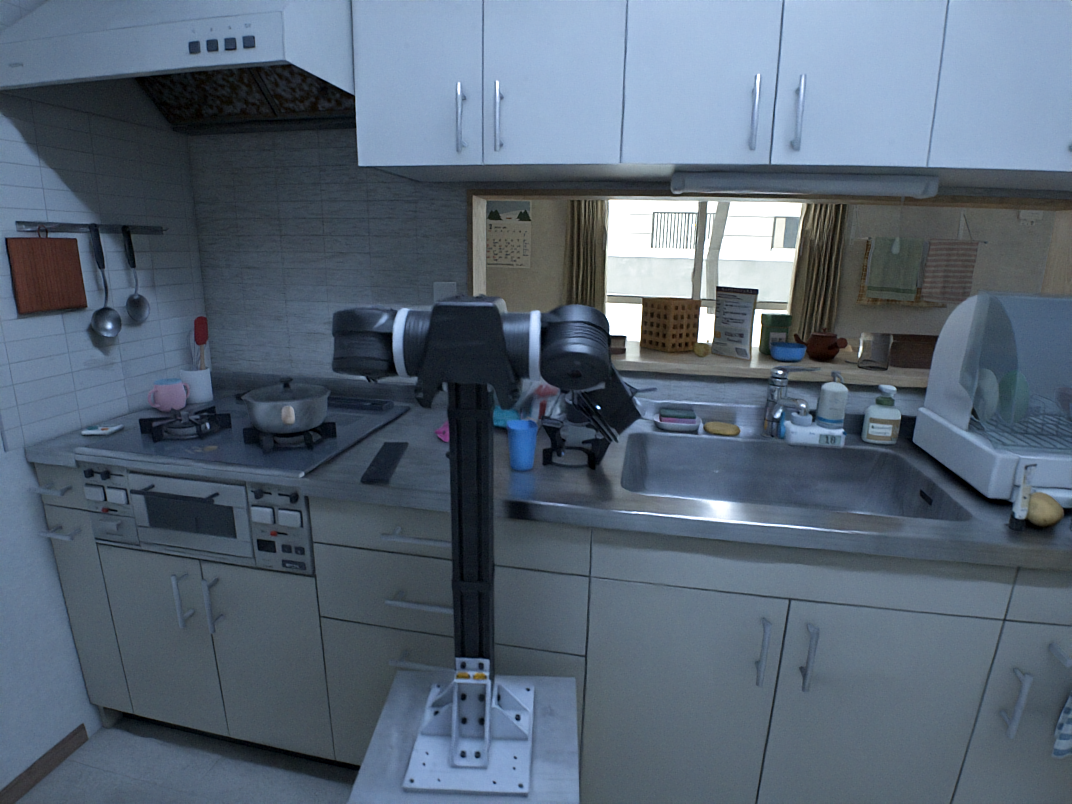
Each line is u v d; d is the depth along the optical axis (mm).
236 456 1272
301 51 1076
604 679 1178
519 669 1211
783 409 1424
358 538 1208
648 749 1200
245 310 1844
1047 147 1049
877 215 4074
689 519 1045
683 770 1196
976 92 1051
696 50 1126
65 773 1406
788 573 1050
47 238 1326
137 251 1600
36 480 1358
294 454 1294
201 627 1358
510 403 821
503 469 1262
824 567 1035
